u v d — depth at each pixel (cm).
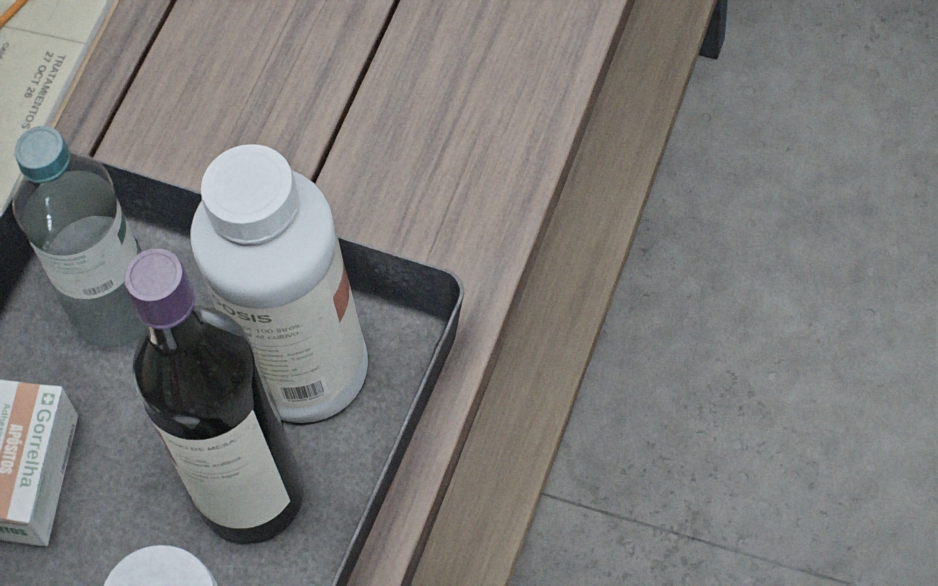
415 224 131.2
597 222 202.1
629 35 214.4
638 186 204.0
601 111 209.3
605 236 201.2
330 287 111.5
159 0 143.2
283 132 136.0
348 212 132.1
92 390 126.1
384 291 126.9
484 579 182.6
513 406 191.9
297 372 116.8
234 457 107.7
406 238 130.7
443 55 138.4
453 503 187.0
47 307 129.7
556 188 132.5
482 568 183.2
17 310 129.8
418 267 123.0
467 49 138.5
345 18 140.9
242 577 118.6
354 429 123.3
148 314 95.9
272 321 110.6
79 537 120.7
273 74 138.7
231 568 118.9
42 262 118.6
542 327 196.2
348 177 133.6
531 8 140.0
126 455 123.5
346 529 119.7
